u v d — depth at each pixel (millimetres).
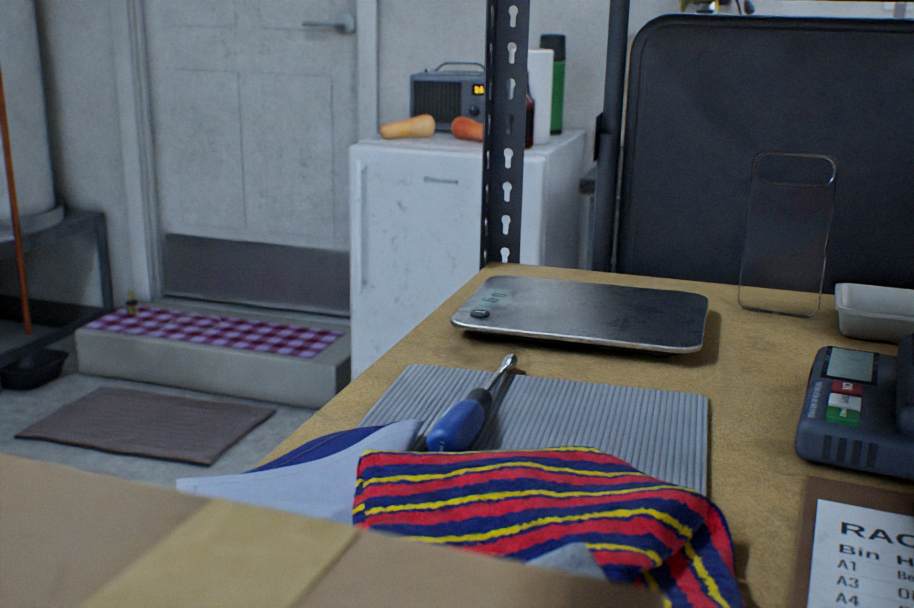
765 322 928
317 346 3024
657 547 491
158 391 3047
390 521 505
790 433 688
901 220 1026
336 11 2988
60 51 3272
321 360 2913
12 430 2757
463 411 637
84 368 3165
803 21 1000
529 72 2339
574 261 2828
